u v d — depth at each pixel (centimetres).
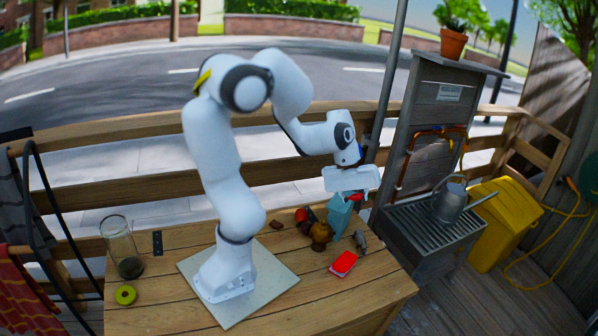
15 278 56.7
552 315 133.0
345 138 85.4
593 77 116.2
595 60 110.0
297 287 94.4
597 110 118.9
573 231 146.3
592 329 89.3
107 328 67.5
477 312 146.5
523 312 141.1
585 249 133.2
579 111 316.1
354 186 97.8
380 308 89.2
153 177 102.5
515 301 150.5
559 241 159.0
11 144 67.8
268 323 81.2
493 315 142.9
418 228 151.0
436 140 144.4
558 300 143.6
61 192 87.6
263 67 56.3
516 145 199.7
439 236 146.2
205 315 80.3
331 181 101.2
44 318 70.0
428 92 123.5
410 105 121.1
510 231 148.5
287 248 109.7
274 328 79.9
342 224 110.5
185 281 90.1
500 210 156.0
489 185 179.2
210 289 83.4
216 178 65.9
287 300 89.4
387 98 114.4
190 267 94.5
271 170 123.1
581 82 267.0
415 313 148.7
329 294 93.0
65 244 98.5
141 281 86.2
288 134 85.7
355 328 99.7
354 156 94.1
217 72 54.7
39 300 65.5
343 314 86.3
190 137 59.4
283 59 61.7
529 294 154.1
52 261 96.4
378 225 152.4
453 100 133.6
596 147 124.2
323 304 89.3
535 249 165.4
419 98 123.2
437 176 163.1
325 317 84.9
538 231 179.7
